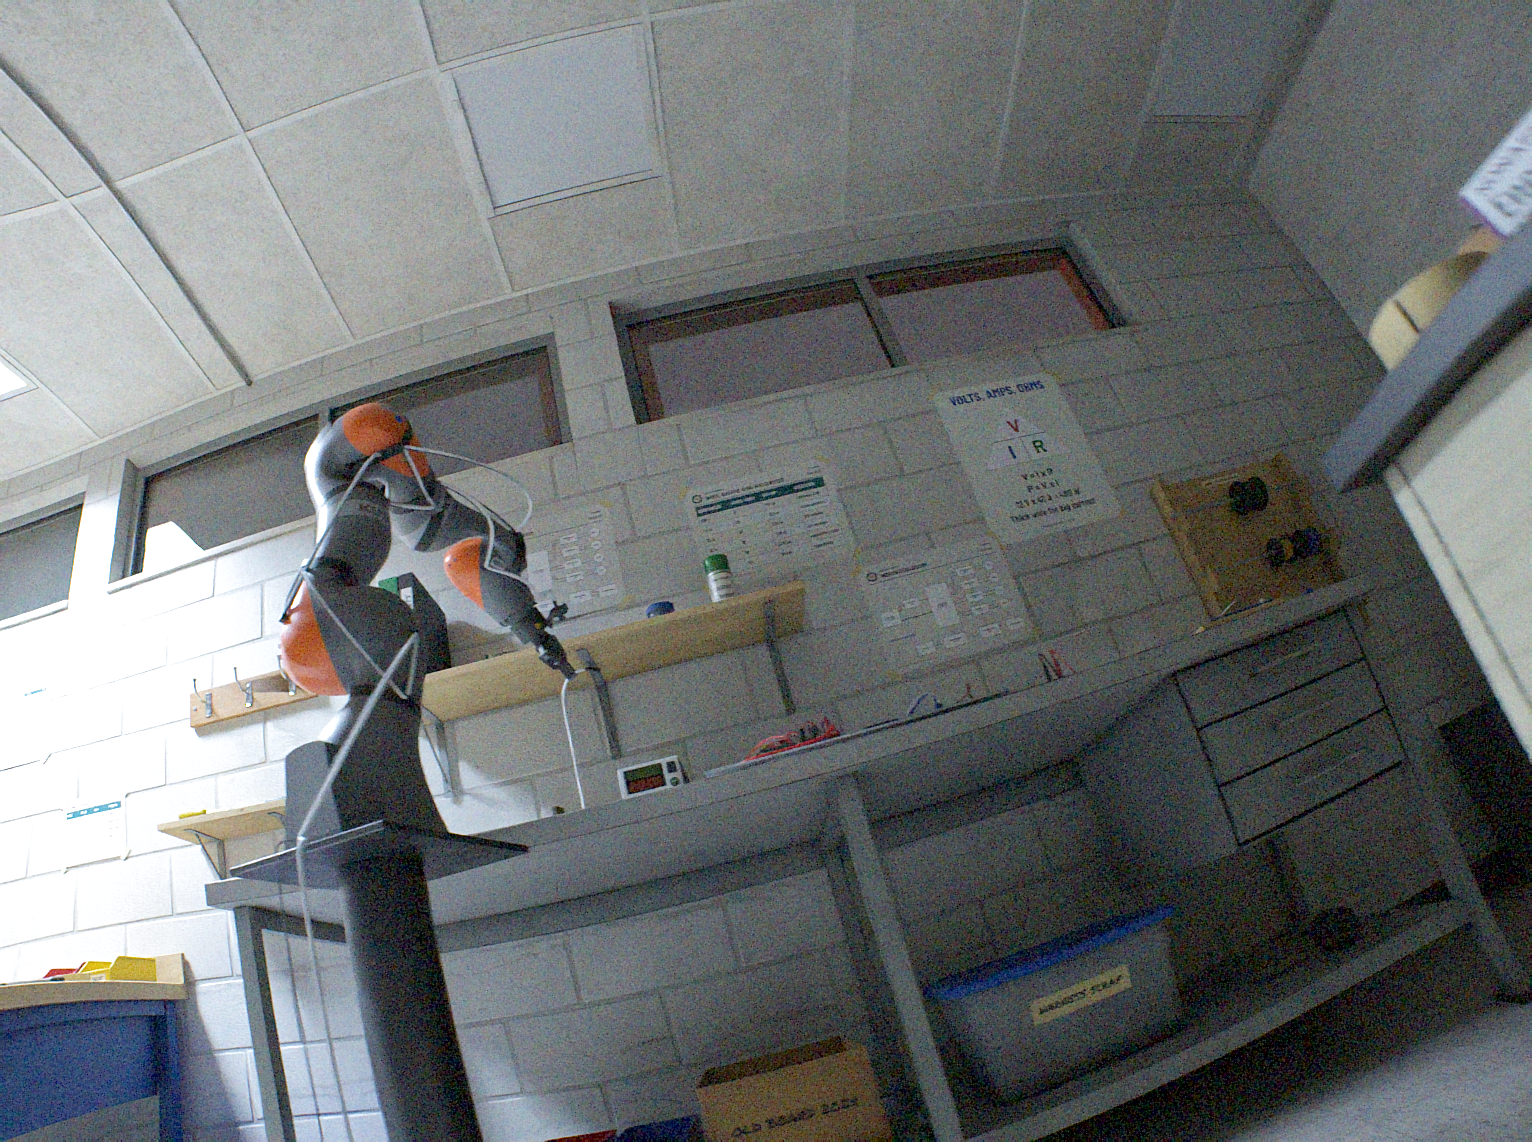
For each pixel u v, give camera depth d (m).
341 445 1.428
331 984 1.891
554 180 2.481
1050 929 1.934
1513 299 0.315
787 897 1.997
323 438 1.448
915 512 2.444
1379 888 1.898
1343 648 1.479
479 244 2.620
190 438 2.719
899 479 2.493
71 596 2.411
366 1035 0.983
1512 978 1.180
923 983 1.894
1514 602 0.377
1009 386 2.634
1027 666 2.234
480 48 1.978
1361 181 2.497
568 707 2.218
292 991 1.877
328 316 2.661
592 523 2.452
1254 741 1.409
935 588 2.333
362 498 1.366
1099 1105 1.165
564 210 2.604
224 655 2.301
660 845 1.572
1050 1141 1.533
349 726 1.141
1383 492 2.453
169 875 2.001
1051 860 2.010
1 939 1.903
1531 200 0.332
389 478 1.496
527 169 2.411
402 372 2.839
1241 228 3.021
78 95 1.671
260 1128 1.707
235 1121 1.712
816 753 1.390
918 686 2.220
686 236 2.854
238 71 1.763
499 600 1.737
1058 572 2.351
